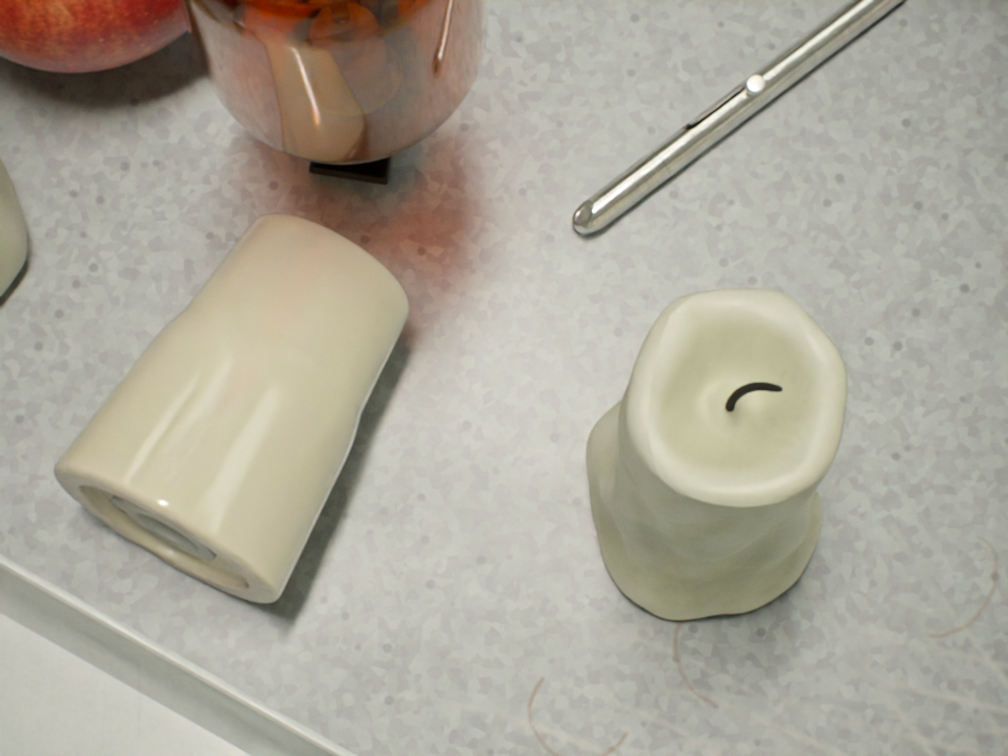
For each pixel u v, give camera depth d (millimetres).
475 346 597
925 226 604
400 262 602
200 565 576
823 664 580
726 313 482
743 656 581
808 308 599
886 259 602
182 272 601
